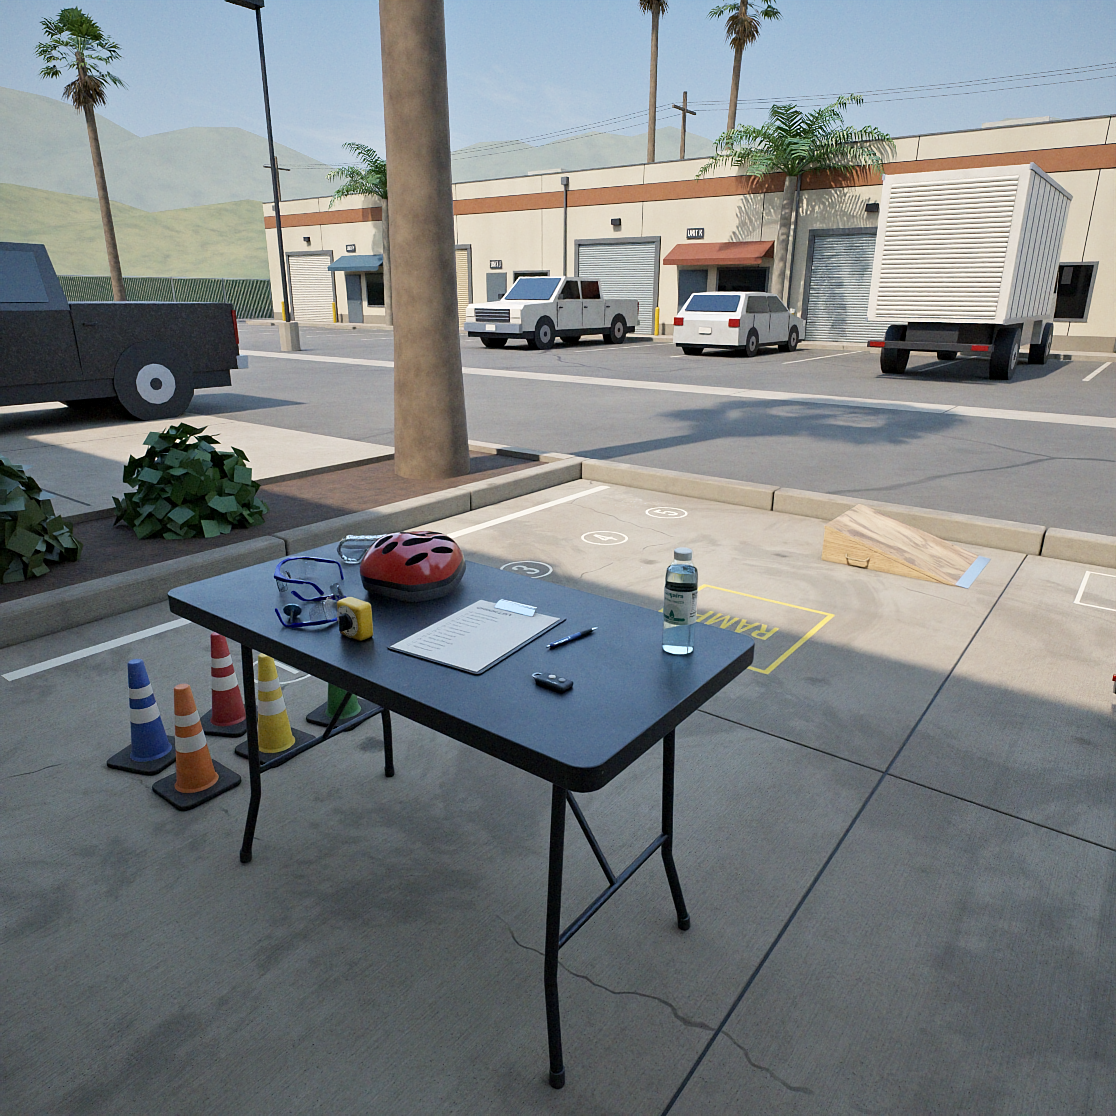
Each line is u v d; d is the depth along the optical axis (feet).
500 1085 4.880
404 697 4.542
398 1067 4.990
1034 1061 5.056
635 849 6.966
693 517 17.404
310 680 9.968
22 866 6.712
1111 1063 5.046
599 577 13.669
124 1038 5.172
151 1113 4.701
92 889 6.459
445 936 6.010
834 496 17.383
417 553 5.896
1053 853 6.950
